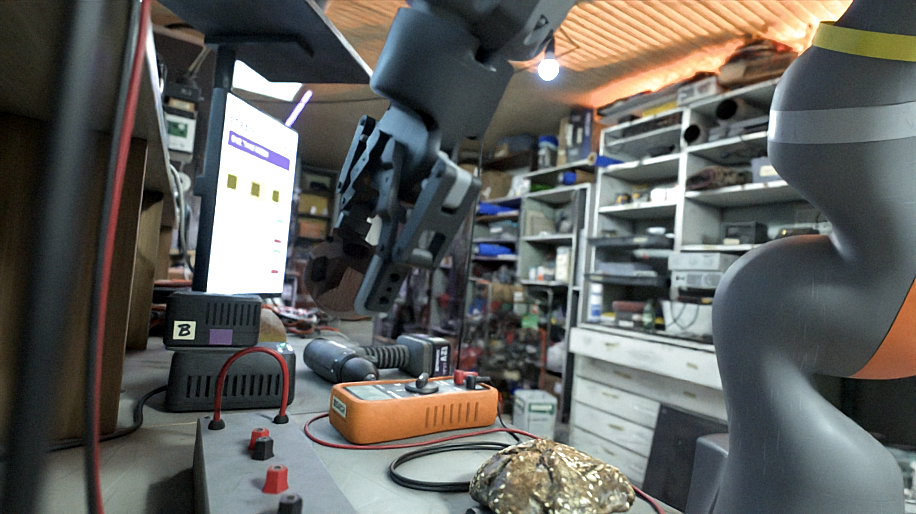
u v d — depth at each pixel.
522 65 2.847
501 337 2.847
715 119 2.726
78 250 0.412
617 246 2.885
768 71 2.227
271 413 0.406
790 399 0.519
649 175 3.077
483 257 4.299
